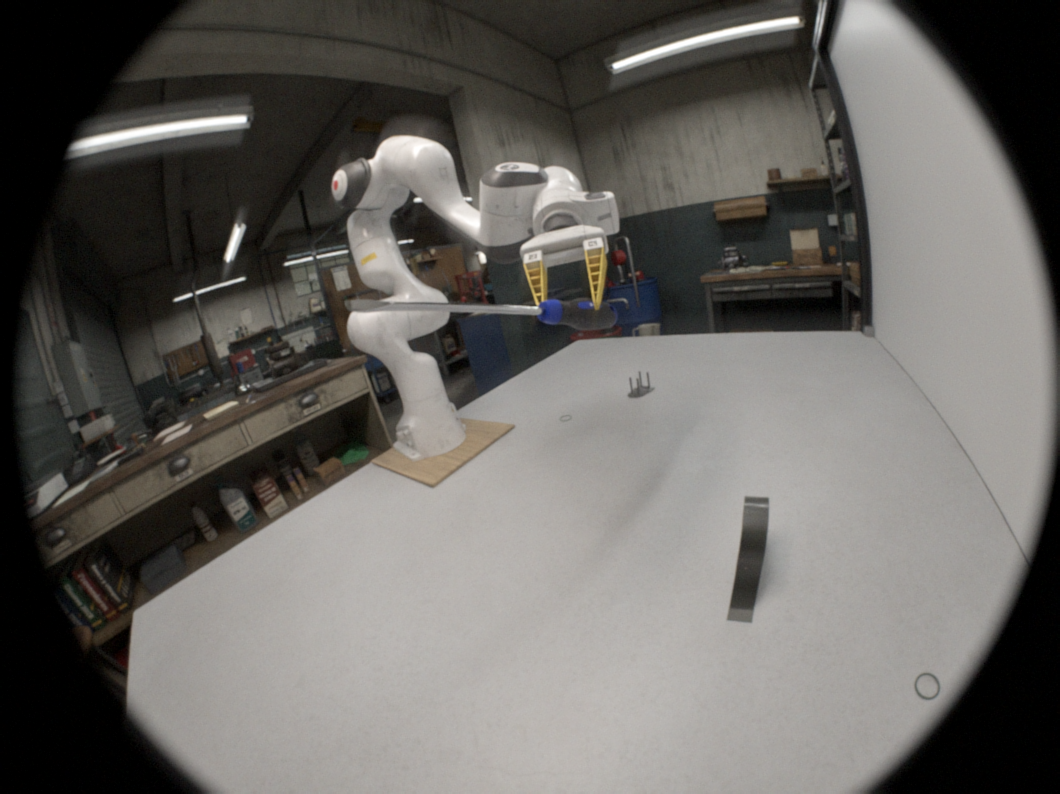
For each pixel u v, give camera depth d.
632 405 0.882
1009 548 0.163
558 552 0.470
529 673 0.299
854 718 0.143
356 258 0.731
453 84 1.687
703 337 1.322
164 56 0.498
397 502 0.677
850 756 0.116
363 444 1.790
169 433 0.996
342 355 3.068
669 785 0.160
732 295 2.155
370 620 0.392
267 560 0.531
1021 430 0.187
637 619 0.337
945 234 0.353
